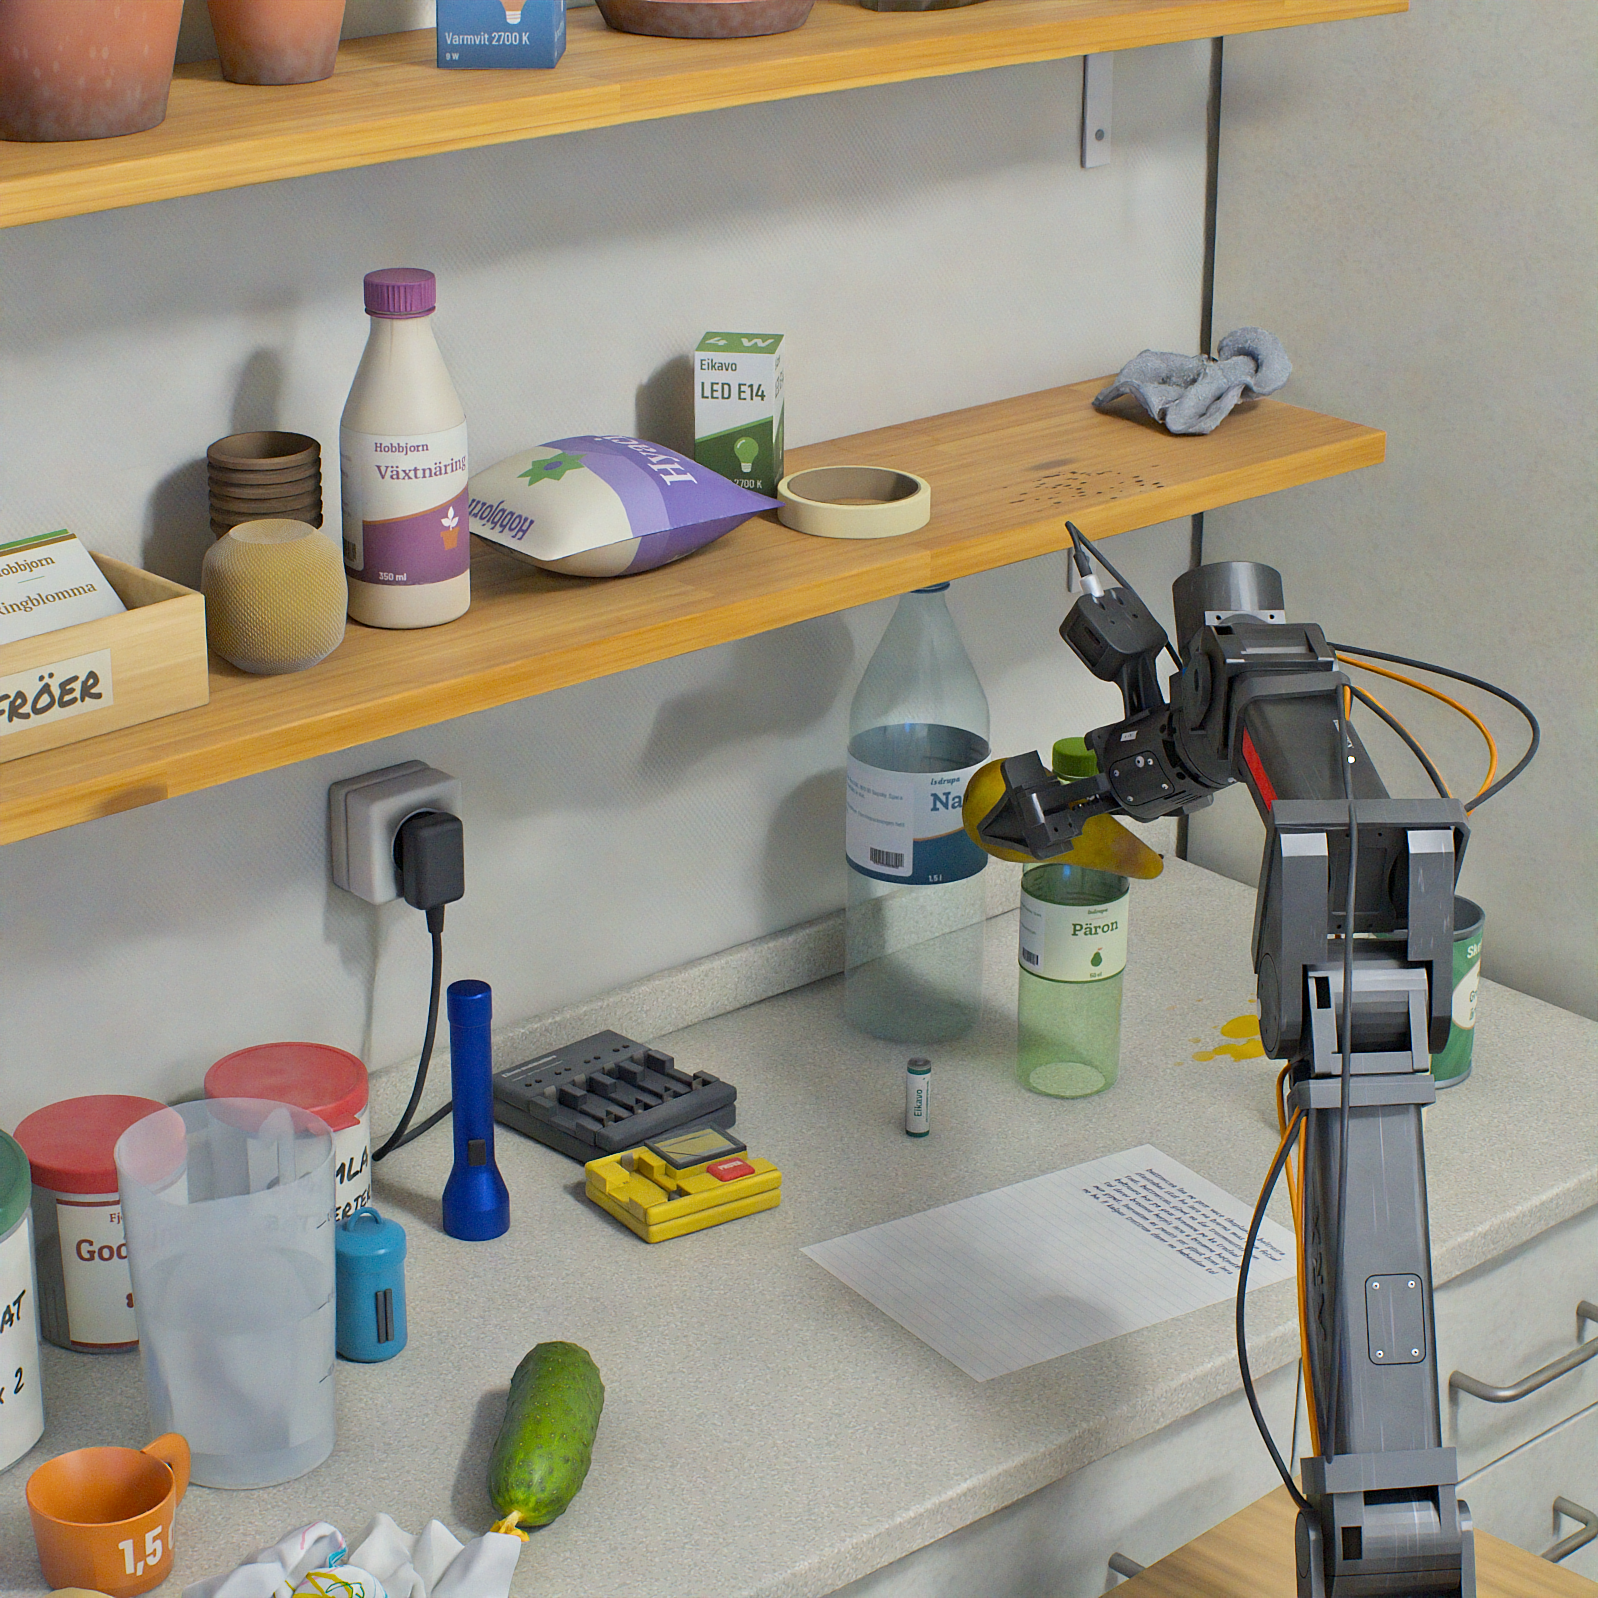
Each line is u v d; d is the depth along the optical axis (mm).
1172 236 2486
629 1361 1964
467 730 2187
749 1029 2362
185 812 2061
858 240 2288
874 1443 1888
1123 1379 1950
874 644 2402
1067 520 2170
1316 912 1734
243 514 1942
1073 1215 2126
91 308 1923
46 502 1939
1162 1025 2373
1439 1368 2160
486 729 2197
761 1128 2229
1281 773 1809
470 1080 2059
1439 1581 1696
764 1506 1829
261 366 2009
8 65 1688
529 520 1997
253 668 1885
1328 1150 1731
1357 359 2425
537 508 1999
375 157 1757
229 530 1947
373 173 2022
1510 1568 1878
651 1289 2039
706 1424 1904
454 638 1947
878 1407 1922
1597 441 2291
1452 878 1738
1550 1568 1877
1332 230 2413
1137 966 2461
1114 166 2427
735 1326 2001
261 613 1861
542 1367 1865
